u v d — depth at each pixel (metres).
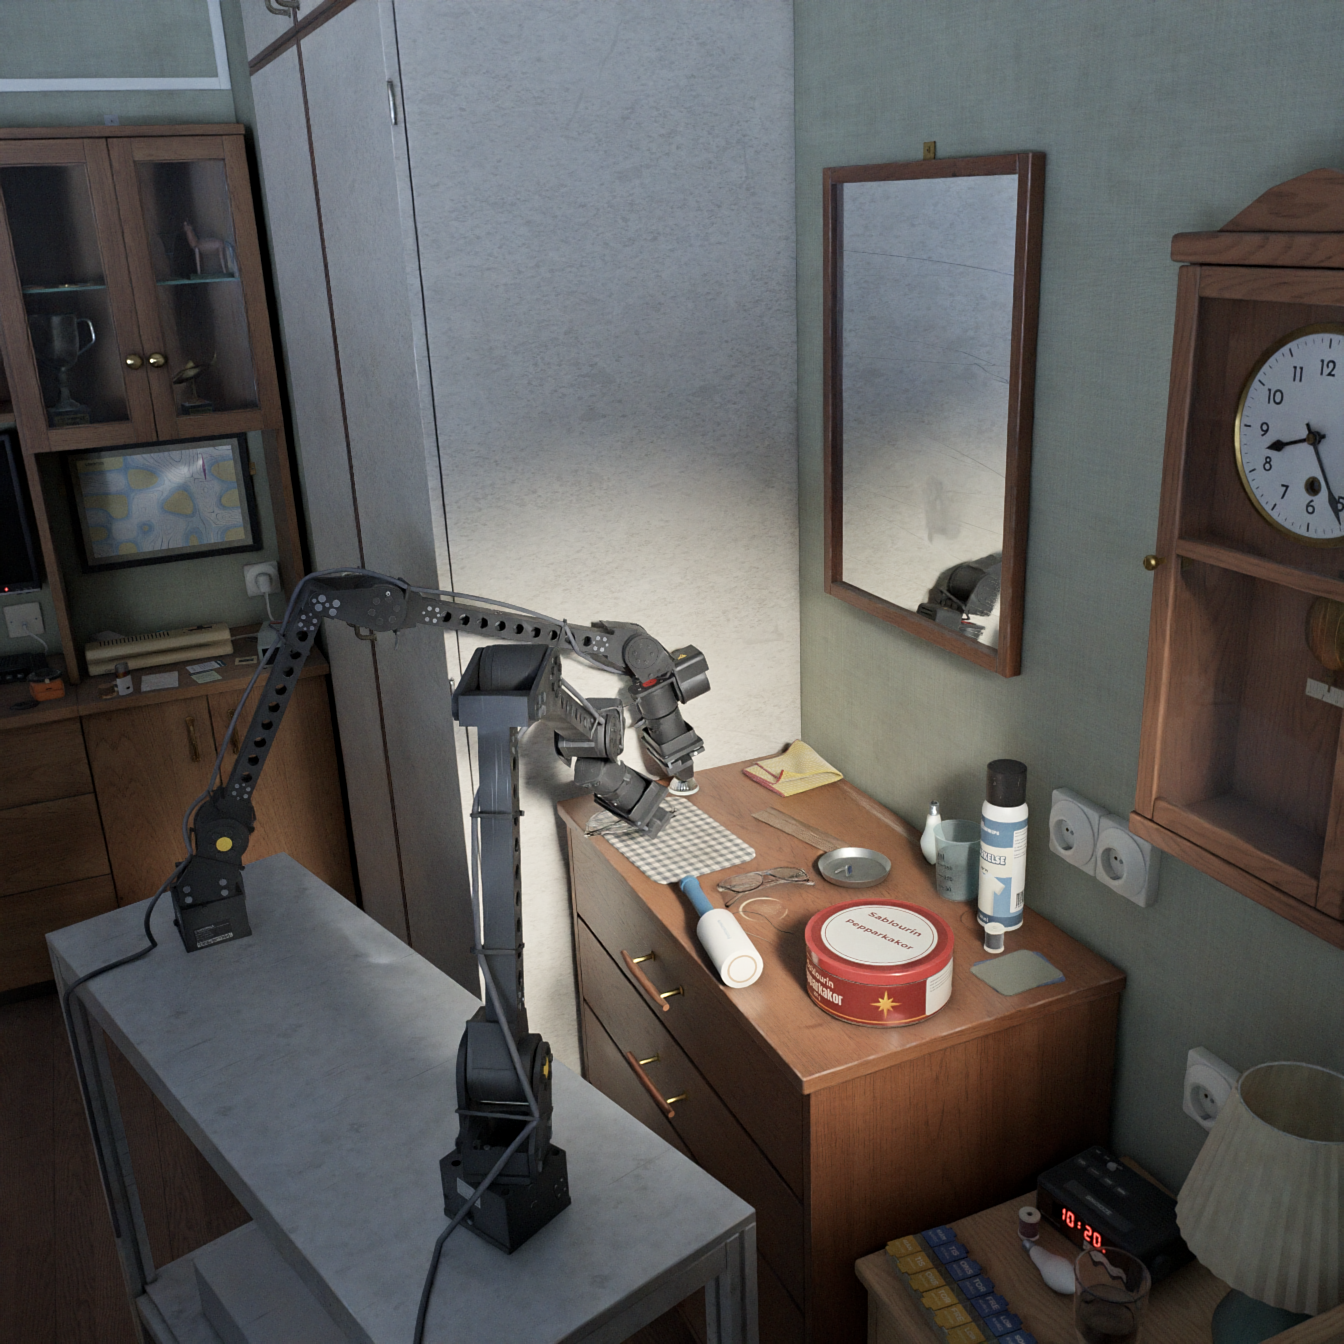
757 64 1.920
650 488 2.047
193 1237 2.442
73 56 2.989
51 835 3.060
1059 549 1.591
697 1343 1.969
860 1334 1.591
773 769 2.167
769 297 2.034
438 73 1.749
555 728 1.617
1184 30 1.288
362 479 2.366
